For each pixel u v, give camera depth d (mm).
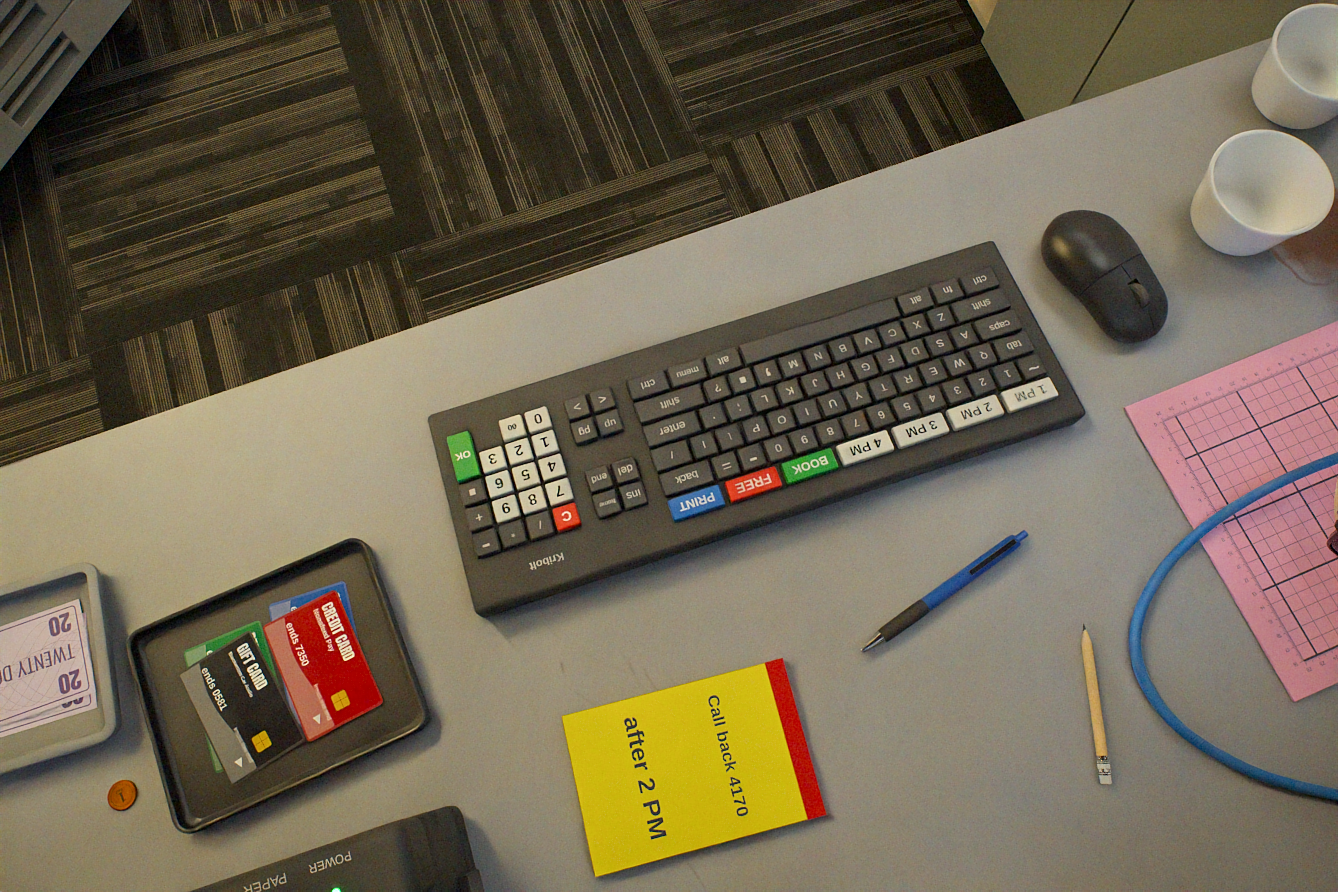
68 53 1839
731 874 594
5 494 675
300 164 1854
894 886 590
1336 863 589
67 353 1745
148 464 680
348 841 480
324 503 669
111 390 1722
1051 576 644
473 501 645
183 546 662
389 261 1788
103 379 1728
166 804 612
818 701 623
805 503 639
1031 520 656
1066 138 745
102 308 1770
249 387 696
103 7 1845
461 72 1909
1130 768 608
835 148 1841
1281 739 611
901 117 1859
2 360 1743
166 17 1963
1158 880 588
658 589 647
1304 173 679
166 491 674
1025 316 683
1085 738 613
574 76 1901
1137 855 592
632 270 718
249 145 1868
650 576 650
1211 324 696
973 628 635
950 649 631
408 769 616
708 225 1797
